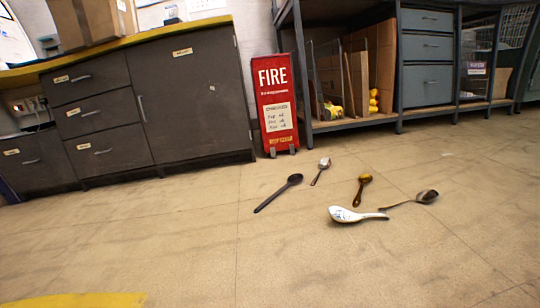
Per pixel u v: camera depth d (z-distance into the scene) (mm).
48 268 528
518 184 606
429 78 1239
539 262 353
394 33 1061
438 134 1219
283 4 1132
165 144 1065
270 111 1131
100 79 899
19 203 1038
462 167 803
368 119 1243
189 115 1034
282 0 1228
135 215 807
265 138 1178
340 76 1250
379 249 510
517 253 380
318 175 925
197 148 1098
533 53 1249
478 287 339
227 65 980
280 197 817
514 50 1352
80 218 813
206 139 1088
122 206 888
